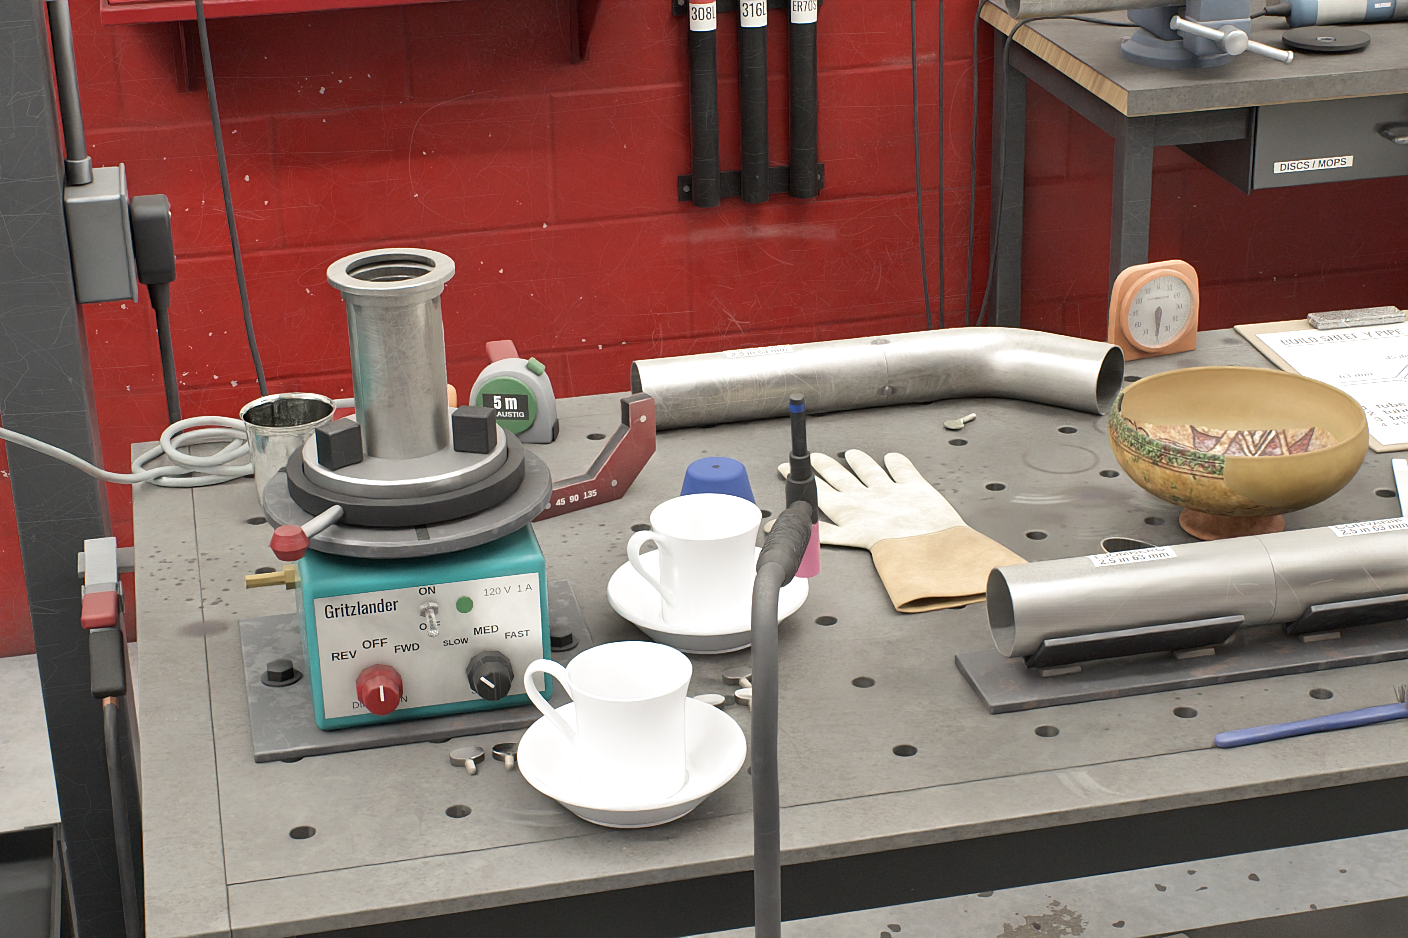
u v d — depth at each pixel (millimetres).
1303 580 1725
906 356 2199
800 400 1643
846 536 1949
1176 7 3222
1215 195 3896
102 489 2438
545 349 3746
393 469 1665
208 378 3647
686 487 1920
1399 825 1699
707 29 3563
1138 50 3262
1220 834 1668
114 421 3640
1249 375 2017
